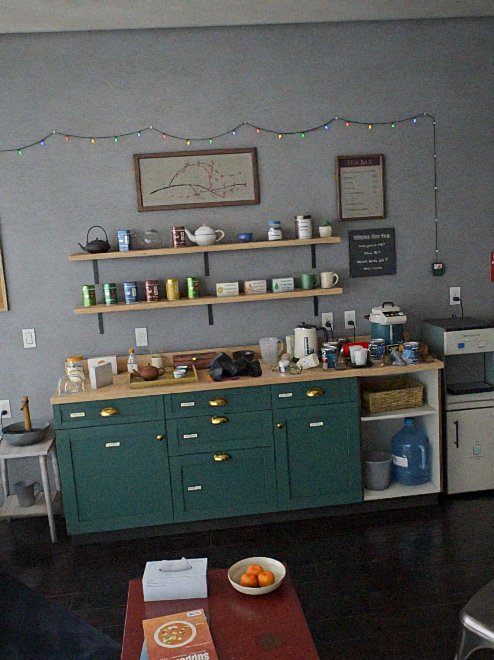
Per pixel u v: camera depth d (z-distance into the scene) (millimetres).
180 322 4002
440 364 3634
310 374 3560
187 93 3806
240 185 3912
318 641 2678
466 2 3645
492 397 3867
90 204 3837
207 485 3620
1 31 3608
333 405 3625
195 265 3961
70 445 3499
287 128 3901
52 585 3247
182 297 3954
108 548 3591
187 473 3596
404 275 4119
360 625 2765
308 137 3923
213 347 4049
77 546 3638
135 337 3984
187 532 3713
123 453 3538
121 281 3925
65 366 3930
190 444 3569
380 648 2609
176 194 3877
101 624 2895
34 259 3848
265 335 4075
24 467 4026
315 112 3906
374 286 4107
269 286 4031
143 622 2124
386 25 3877
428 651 2572
